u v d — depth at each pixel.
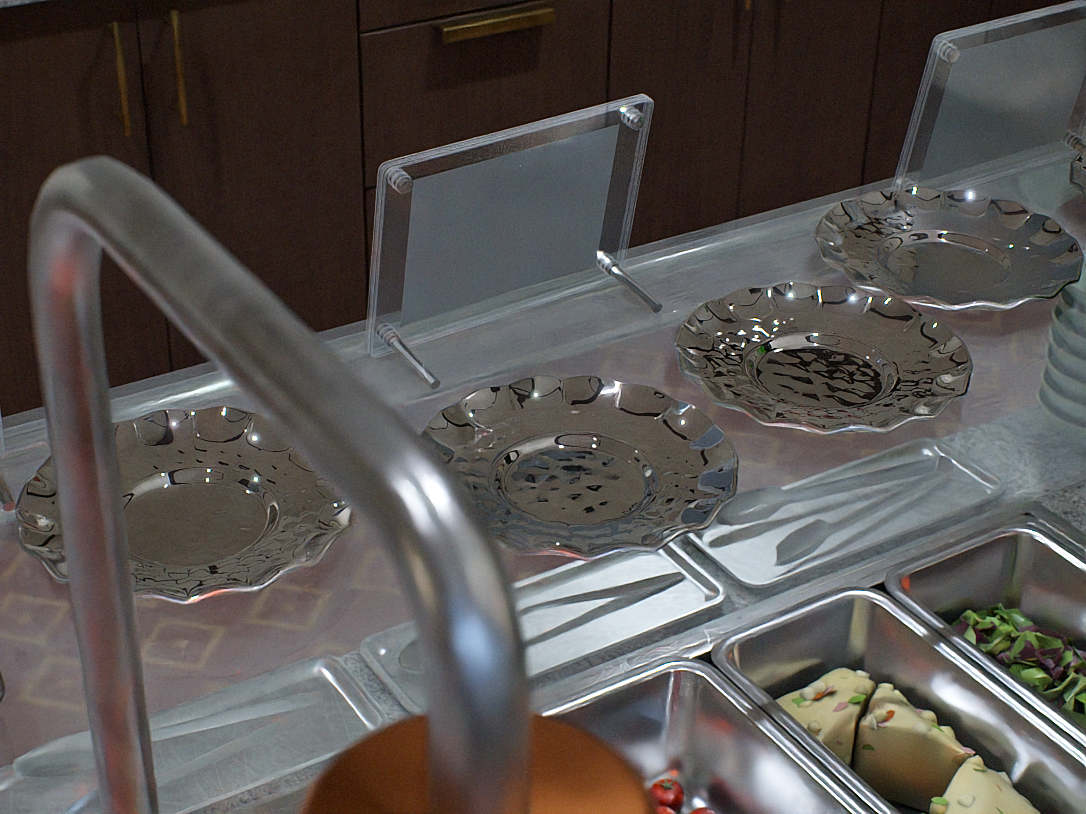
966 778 1.348
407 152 3.172
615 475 0.844
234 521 0.807
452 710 0.274
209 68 2.898
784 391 0.912
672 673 1.419
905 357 0.932
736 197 3.644
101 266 2.953
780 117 3.610
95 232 0.365
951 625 1.557
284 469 0.832
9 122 2.760
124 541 0.461
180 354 3.110
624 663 1.427
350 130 3.090
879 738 1.411
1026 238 1.050
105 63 2.800
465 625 0.270
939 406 0.873
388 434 0.285
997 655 1.512
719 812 1.416
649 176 3.496
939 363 0.922
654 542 0.778
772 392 0.911
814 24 3.548
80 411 0.434
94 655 0.472
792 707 1.453
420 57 3.099
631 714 1.411
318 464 0.292
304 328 0.317
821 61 3.602
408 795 0.297
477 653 0.270
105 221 0.358
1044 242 1.044
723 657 1.430
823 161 3.730
